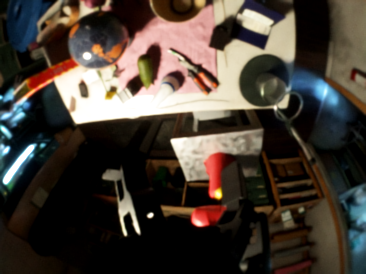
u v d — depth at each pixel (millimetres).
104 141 2264
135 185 61
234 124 1642
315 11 587
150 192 58
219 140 697
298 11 682
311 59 936
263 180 1484
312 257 793
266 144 1746
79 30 247
